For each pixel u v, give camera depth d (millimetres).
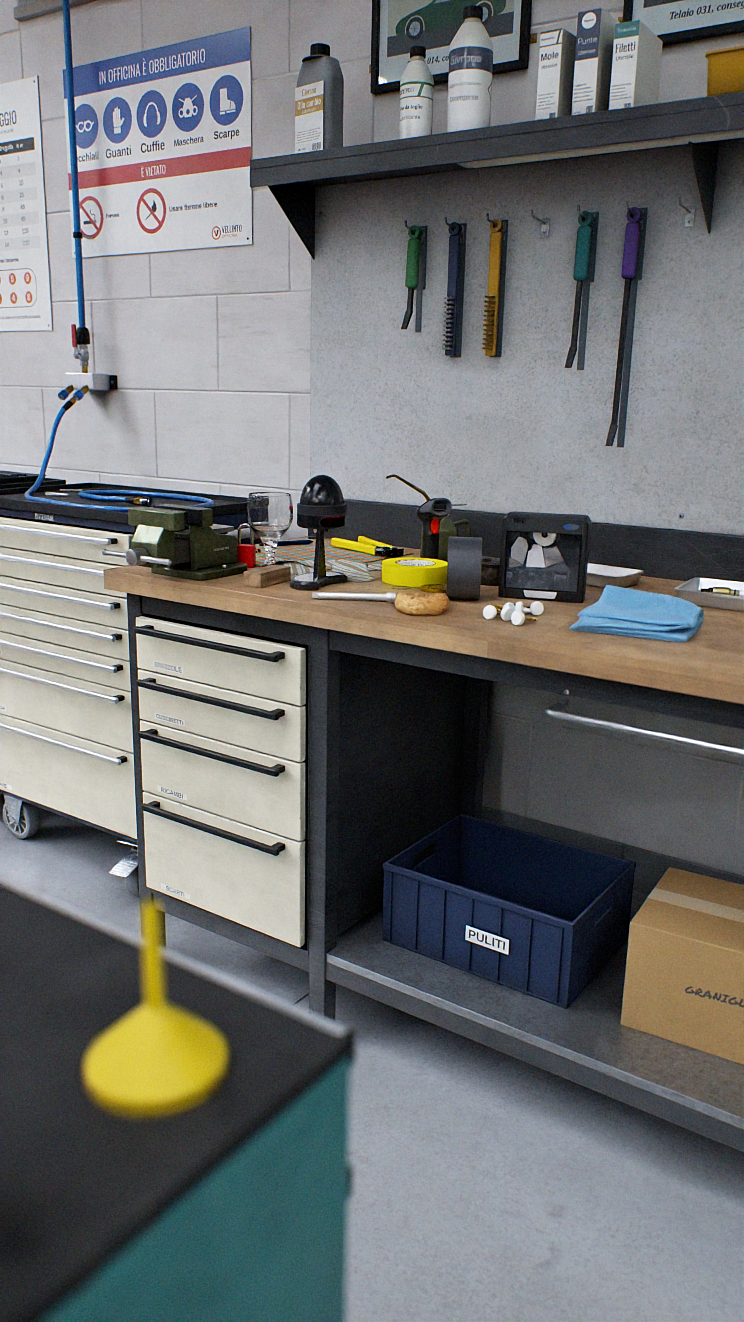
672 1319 1442
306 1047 577
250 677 1920
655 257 1984
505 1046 1787
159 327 2875
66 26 2762
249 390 2739
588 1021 1791
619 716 2322
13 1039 579
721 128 1673
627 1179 1699
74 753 2581
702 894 1833
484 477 2290
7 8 2960
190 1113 523
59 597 2436
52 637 2537
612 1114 1852
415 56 2063
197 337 2804
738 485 1982
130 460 3050
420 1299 1465
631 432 2080
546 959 1827
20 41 2959
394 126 2342
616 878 2044
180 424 2906
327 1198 594
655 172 1952
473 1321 1432
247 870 2032
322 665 1841
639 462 2083
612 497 2131
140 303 2898
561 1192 1668
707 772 2231
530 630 1610
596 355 2089
